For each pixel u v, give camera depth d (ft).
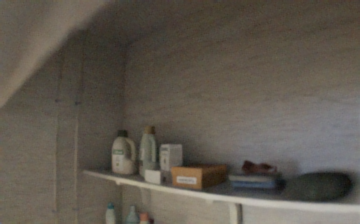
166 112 4.415
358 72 2.361
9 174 3.322
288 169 2.809
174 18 4.462
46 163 3.881
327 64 2.626
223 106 3.598
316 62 2.724
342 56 2.504
